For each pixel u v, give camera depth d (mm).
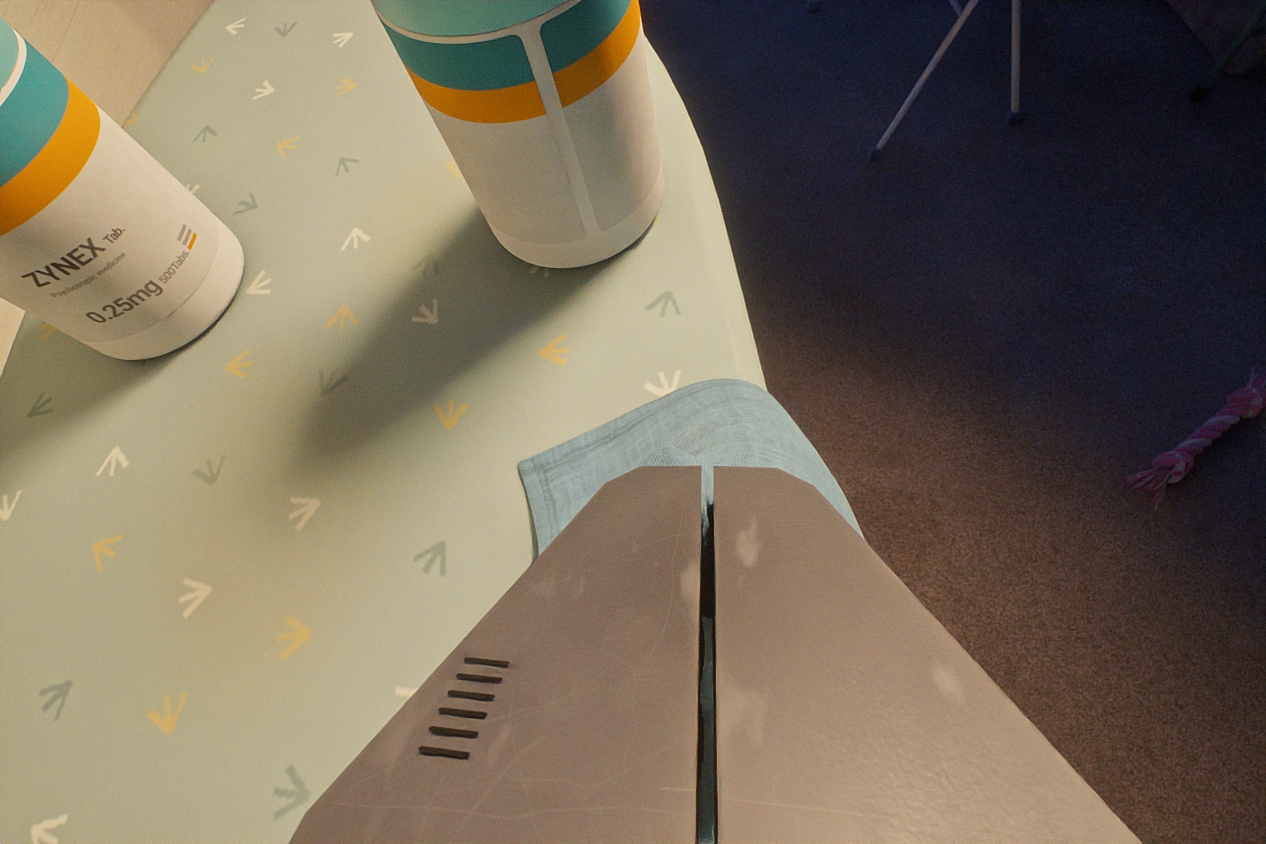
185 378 272
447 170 300
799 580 76
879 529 1036
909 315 1188
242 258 292
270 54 364
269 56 363
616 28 187
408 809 54
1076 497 1008
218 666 216
